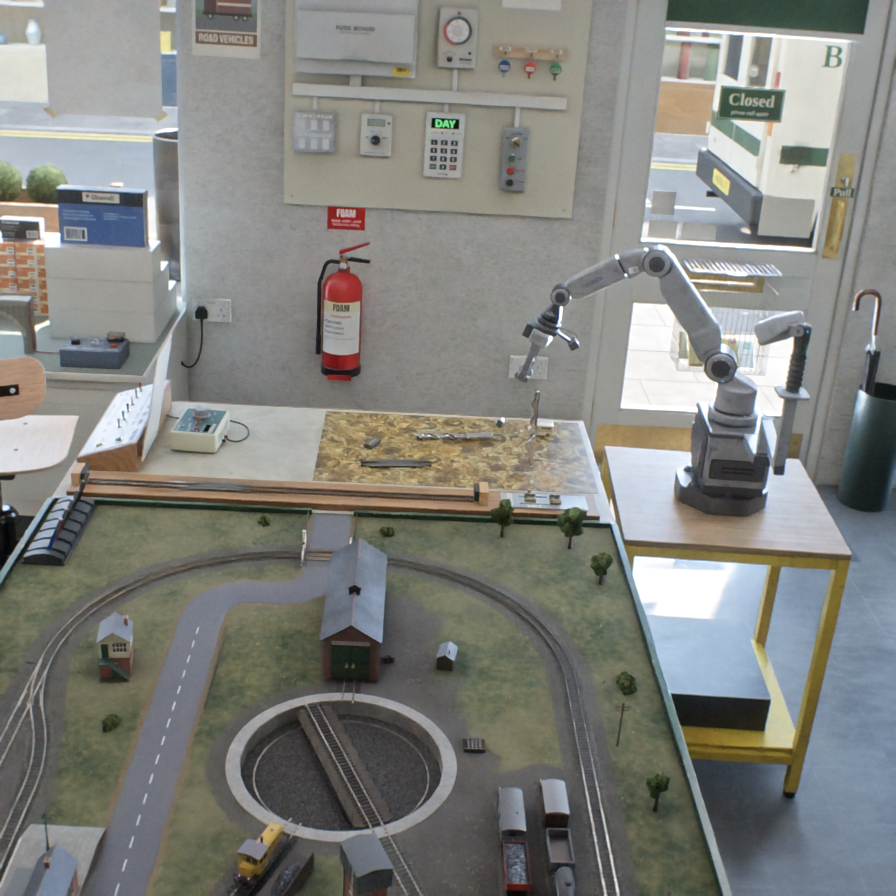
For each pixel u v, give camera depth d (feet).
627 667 6.889
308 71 13.489
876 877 9.235
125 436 8.964
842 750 10.700
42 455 10.463
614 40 13.653
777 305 15.115
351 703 6.460
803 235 14.806
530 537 8.288
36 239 14.123
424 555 7.975
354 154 14.113
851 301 14.970
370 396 15.417
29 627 6.925
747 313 14.608
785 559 9.146
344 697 6.476
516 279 14.799
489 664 6.845
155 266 13.408
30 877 4.890
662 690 6.633
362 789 5.800
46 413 12.891
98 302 13.427
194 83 13.827
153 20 13.829
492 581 7.711
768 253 14.842
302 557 7.742
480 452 9.557
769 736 10.041
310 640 6.972
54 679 6.479
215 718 6.249
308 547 7.990
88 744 5.992
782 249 14.841
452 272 14.760
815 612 12.898
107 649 6.463
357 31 13.171
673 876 5.365
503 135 13.953
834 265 14.904
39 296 14.226
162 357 8.726
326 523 8.307
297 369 15.264
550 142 14.064
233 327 15.033
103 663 6.443
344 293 14.283
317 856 5.370
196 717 6.249
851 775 10.379
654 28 13.755
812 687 9.594
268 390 15.377
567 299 9.438
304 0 13.177
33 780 5.715
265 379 15.316
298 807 5.787
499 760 6.063
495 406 15.480
